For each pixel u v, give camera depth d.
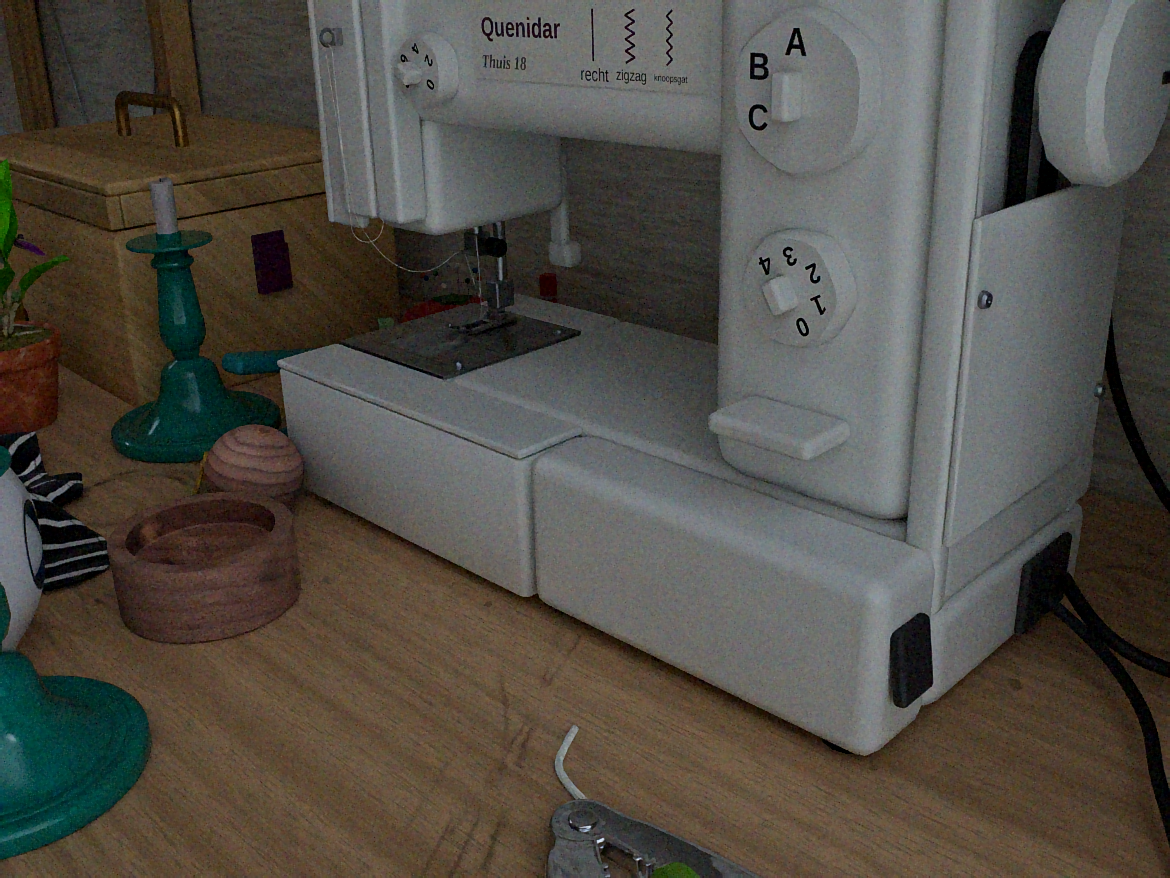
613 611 0.481
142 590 0.500
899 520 0.427
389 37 0.536
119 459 0.700
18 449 0.683
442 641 0.505
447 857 0.383
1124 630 0.496
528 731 0.445
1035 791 0.404
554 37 0.474
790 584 0.409
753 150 0.410
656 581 0.457
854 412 0.412
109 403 0.790
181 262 0.689
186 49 1.133
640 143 0.470
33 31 1.372
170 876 0.377
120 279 0.740
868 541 0.413
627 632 0.478
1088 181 0.383
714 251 0.765
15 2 1.349
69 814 0.394
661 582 0.455
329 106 0.597
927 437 0.394
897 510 0.418
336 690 0.473
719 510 0.439
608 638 0.504
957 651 0.438
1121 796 0.399
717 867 0.363
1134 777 0.408
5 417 0.730
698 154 0.751
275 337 0.826
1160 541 0.568
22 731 0.407
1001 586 0.453
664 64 0.439
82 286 0.790
